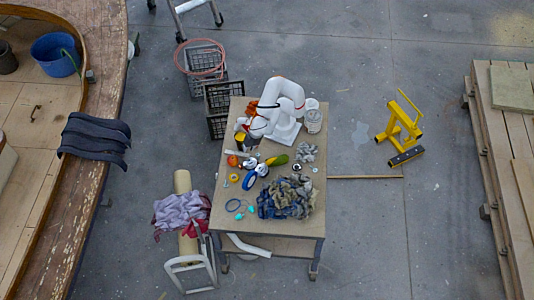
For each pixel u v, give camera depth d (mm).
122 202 3290
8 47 3266
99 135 2450
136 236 3145
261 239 2674
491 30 4291
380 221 3205
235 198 2452
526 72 3497
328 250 3087
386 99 3824
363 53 4125
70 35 3326
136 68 4025
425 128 3656
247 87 3900
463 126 3666
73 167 2364
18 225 2703
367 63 4055
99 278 2982
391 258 3055
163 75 3978
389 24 4340
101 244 3112
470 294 2922
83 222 2213
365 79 3949
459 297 2911
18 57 3474
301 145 2636
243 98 2856
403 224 3192
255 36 4249
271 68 4023
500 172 3060
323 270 3010
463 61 4068
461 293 2925
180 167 3454
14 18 3720
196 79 3925
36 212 2751
